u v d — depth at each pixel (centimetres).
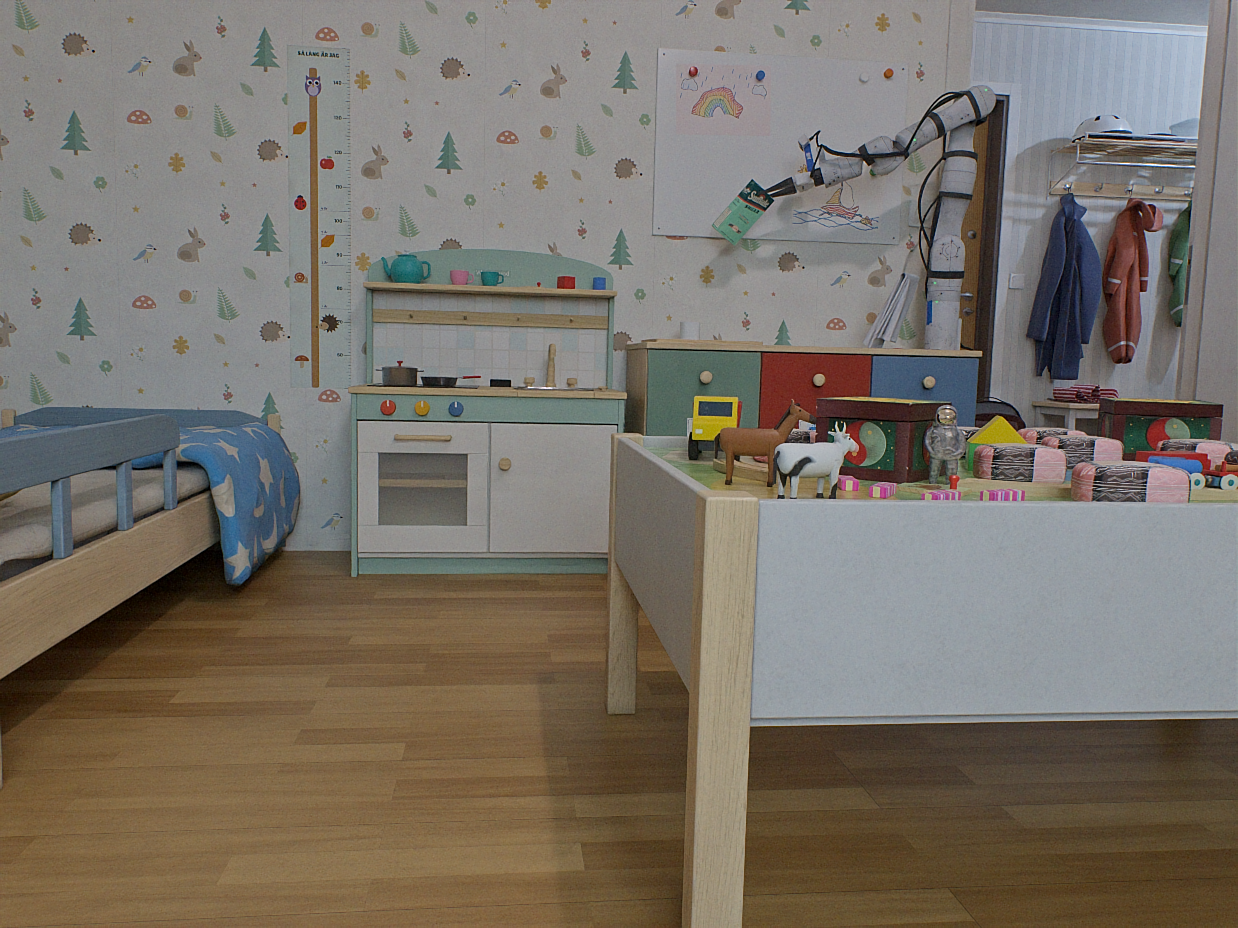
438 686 175.9
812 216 301.9
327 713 161.4
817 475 101.4
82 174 277.4
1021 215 520.3
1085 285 511.3
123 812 125.3
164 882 109.0
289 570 267.5
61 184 277.1
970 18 302.4
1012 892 111.4
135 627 208.9
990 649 92.0
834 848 120.4
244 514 227.2
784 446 99.8
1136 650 93.8
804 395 262.6
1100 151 512.3
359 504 259.7
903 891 111.0
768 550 88.4
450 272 281.7
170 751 144.6
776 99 296.9
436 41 284.8
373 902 106.0
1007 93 511.2
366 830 121.9
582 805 130.2
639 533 132.3
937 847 121.4
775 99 296.9
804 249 304.0
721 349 258.3
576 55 289.8
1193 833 127.1
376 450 258.7
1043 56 512.6
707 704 88.6
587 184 294.1
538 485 264.7
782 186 271.9
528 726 157.8
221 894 106.9
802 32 296.9
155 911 103.4
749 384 260.5
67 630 150.1
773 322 305.2
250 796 130.6
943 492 102.0
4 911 102.9
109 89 275.9
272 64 280.2
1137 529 92.5
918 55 301.8
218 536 229.0
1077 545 91.9
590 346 296.3
